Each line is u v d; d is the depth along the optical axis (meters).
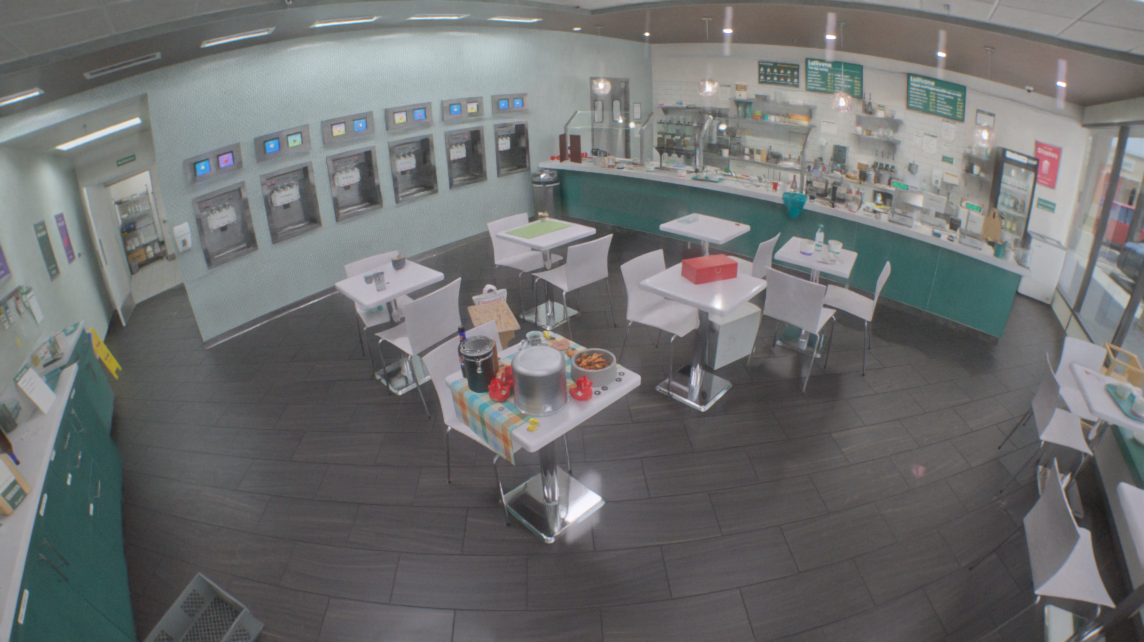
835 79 5.578
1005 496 1.758
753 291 2.581
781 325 3.785
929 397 2.706
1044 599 1.125
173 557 1.671
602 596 1.760
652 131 8.334
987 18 1.943
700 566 1.855
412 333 2.691
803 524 1.977
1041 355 2.964
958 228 3.562
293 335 3.980
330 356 3.611
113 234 4.537
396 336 2.907
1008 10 1.618
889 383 2.918
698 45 6.933
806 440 2.515
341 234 4.701
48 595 0.711
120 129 3.451
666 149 5.478
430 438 2.716
